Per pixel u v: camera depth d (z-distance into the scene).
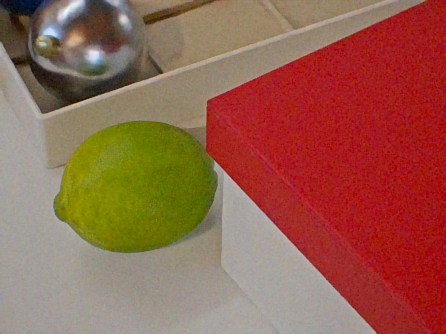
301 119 0.391
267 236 0.413
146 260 0.470
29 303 0.453
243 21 0.578
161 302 0.455
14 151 0.514
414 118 0.392
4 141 0.518
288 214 0.379
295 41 0.526
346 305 0.381
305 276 0.399
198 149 0.452
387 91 0.402
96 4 0.492
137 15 0.506
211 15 0.581
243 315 0.451
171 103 0.514
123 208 0.434
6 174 0.503
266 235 0.413
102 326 0.446
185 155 0.444
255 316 0.451
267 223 0.408
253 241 0.426
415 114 0.394
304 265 0.396
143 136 0.443
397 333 0.348
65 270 0.466
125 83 0.506
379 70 0.410
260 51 0.519
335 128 0.388
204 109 0.529
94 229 0.440
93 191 0.435
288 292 0.419
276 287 0.426
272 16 0.578
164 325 0.447
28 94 0.490
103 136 0.447
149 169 0.435
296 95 0.400
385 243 0.352
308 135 0.385
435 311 0.333
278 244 0.408
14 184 0.499
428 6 0.438
